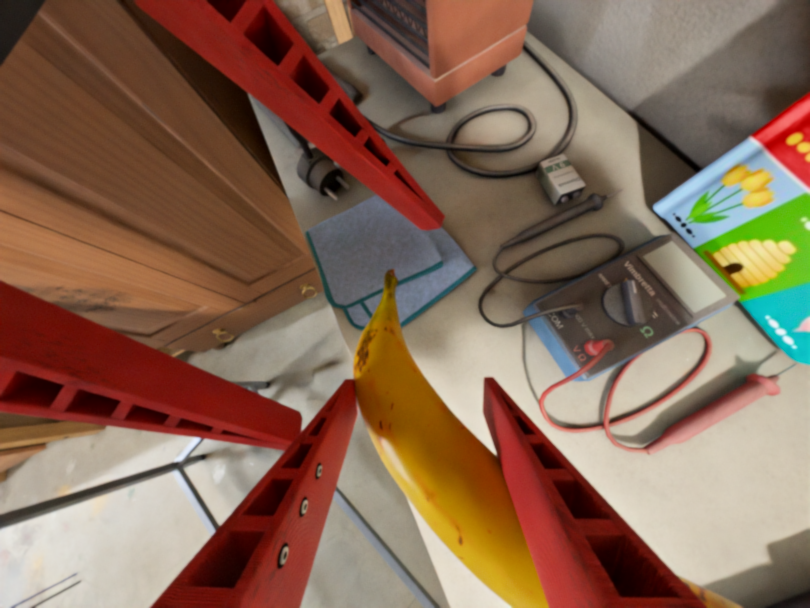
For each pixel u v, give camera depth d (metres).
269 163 0.615
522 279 0.239
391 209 0.285
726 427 0.189
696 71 0.225
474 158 0.295
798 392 0.188
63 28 0.295
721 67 0.211
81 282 0.583
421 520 0.201
